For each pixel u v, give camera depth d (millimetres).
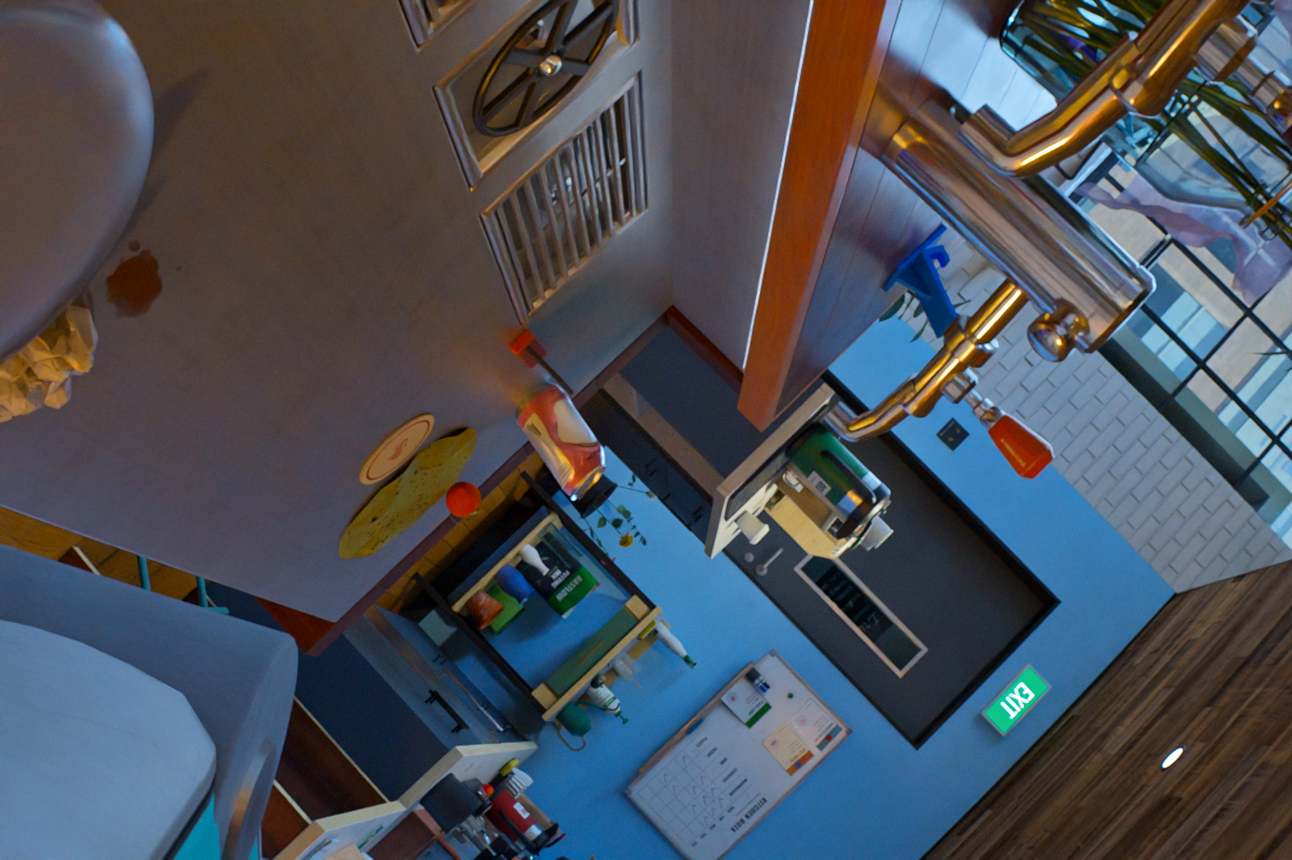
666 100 1156
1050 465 6402
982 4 875
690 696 6414
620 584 6494
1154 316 6552
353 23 717
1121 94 533
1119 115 545
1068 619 6269
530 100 953
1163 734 4610
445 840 4593
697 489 4396
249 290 870
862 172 1005
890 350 6586
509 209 1162
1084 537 6325
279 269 879
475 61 850
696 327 1739
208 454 1023
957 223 990
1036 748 6128
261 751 64
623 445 4964
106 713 52
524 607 6433
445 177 956
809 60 839
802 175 999
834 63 814
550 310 1379
